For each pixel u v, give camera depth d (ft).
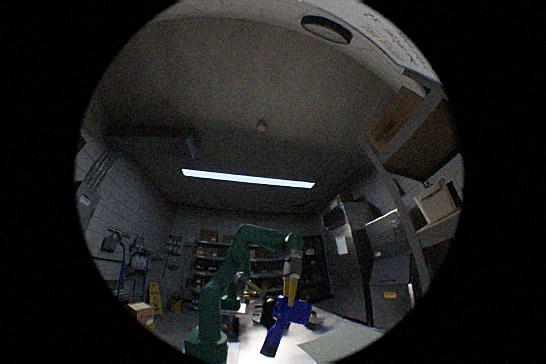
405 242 2.790
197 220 10.541
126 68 1.875
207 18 1.616
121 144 3.333
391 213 3.665
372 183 6.624
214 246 9.623
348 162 6.400
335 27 0.964
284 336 1.045
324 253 10.041
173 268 7.405
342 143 5.293
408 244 2.656
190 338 0.592
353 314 3.256
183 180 7.155
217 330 0.751
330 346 0.664
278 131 4.777
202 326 0.721
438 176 2.765
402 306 1.612
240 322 1.467
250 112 4.076
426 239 0.711
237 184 7.727
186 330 2.901
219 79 3.066
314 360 0.504
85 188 1.979
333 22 0.914
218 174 6.452
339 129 4.678
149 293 3.598
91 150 2.283
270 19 1.575
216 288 1.097
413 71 0.768
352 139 5.082
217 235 9.680
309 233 12.412
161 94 3.024
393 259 2.966
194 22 1.617
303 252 10.049
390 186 1.335
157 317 3.002
